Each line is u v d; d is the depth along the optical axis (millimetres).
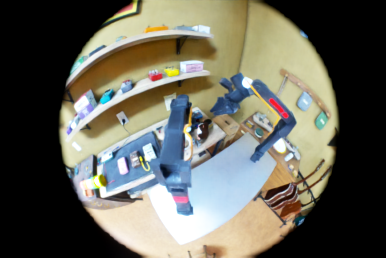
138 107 606
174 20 290
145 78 501
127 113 567
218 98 402
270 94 275
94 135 411
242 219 719
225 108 350
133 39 192
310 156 437
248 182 481
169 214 337
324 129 242
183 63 507
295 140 641
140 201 829
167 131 222
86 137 342
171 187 197
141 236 389
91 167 351
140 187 694
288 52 345
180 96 402
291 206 459
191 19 326
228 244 423
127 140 660
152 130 757
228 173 533
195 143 698
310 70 228
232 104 318
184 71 542
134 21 159
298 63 317
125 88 349
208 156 1125
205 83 857
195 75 539
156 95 645
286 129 287
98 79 259
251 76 884
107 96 294
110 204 396
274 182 653
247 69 877
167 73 478
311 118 399
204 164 575
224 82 319
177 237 228
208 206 390
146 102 627
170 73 463
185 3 186
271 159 584
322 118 241
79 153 288
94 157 454
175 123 246
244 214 772
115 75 341
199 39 491
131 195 667
